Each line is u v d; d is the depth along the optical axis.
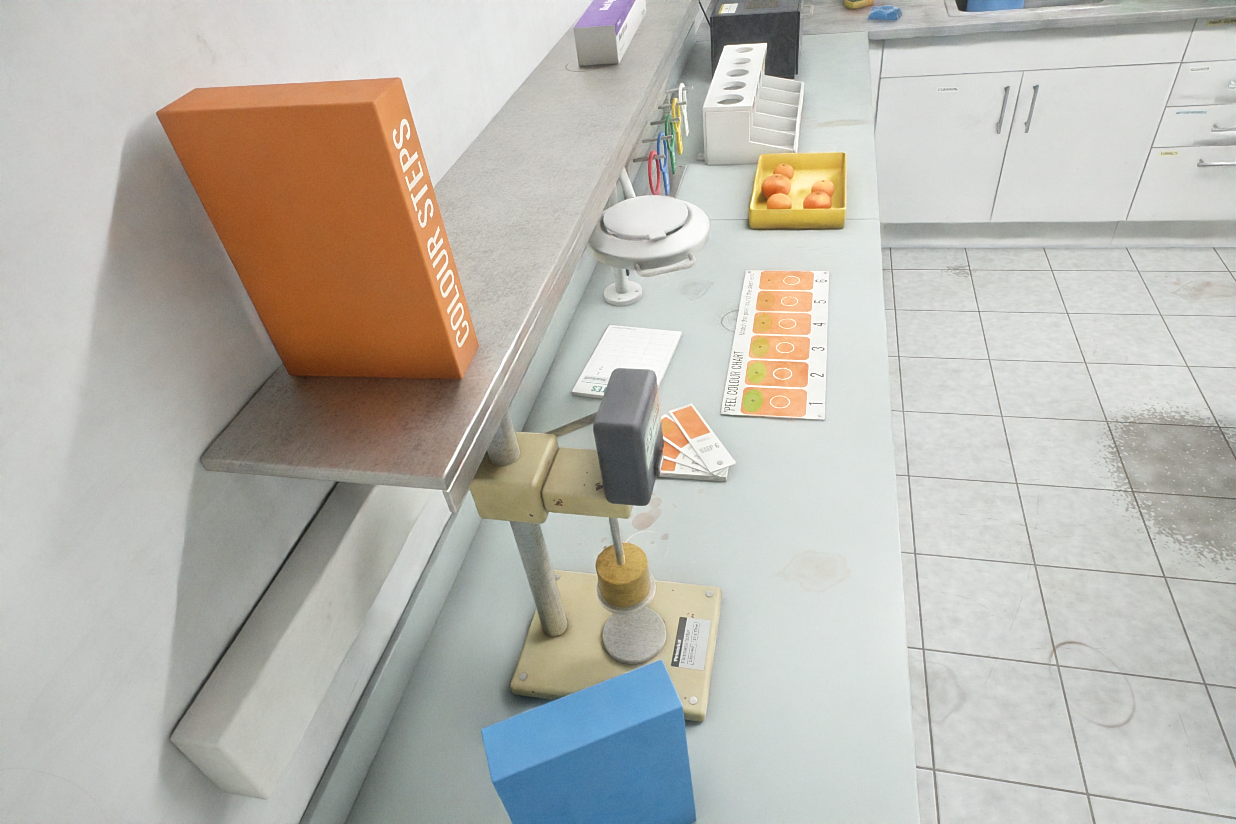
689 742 0.888
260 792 0.667
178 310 0.615
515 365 0.719
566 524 1.158
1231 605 1.931
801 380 1.342
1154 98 2.731
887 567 1.037
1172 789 1.635
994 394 2.592
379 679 0.917
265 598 0.719
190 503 0.638
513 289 0.785
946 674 1.874
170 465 0.616
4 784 0.503
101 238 0.547
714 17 2.376
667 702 0.671
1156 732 1.723
